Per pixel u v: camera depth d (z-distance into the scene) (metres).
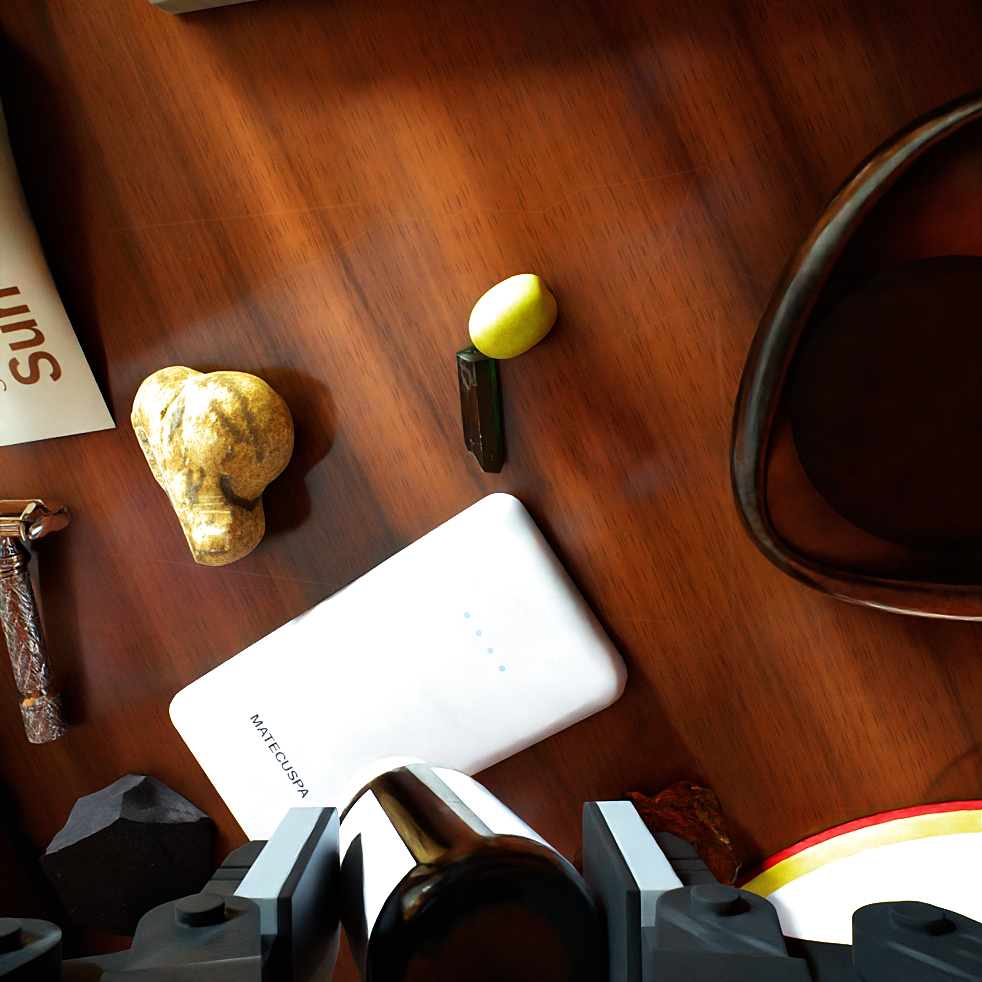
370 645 0.267
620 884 0.100
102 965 0.088
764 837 0.261
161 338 0.286
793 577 0.225
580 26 0.234
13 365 0.293
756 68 0.224
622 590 0.259
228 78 0.264
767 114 0.225
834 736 0.249
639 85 0.232
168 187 0.276
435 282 0.258
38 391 0.297
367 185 0.258
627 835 0.114
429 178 0.253
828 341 0.225
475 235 0.252
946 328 0.217
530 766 0.278
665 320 0.242
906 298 0.219
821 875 0.249
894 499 0.228
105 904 0.291
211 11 0.261
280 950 0.095
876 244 0.213
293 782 0.284
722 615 0.252
